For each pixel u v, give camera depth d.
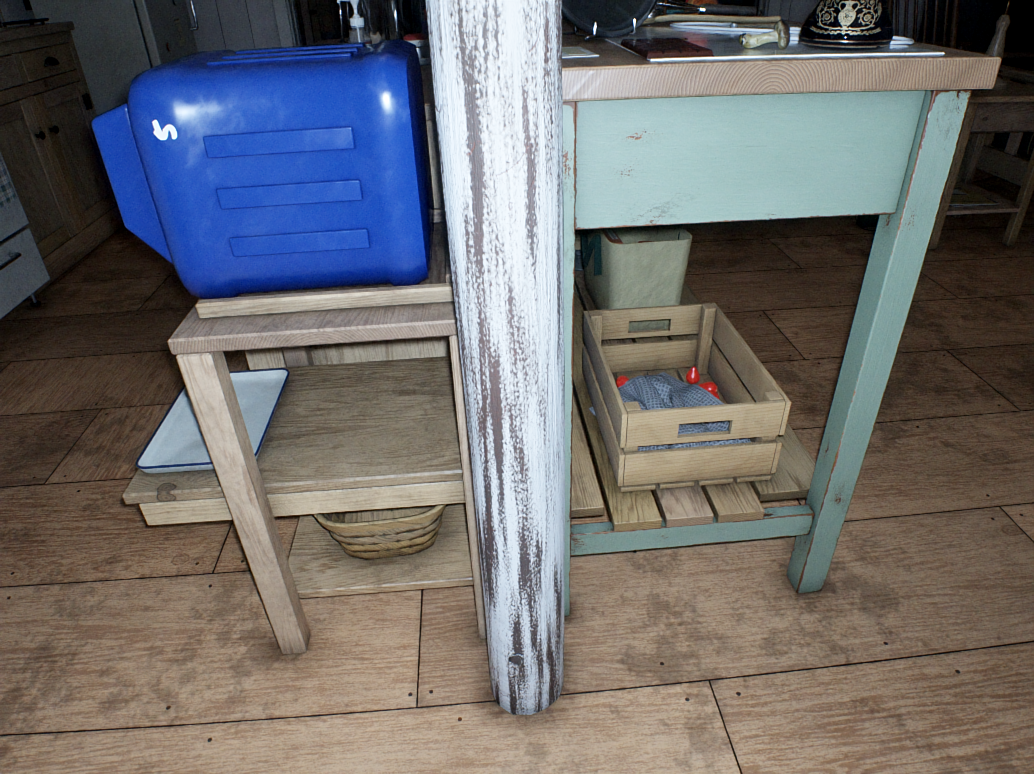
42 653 1.159
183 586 1.286
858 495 1.440
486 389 0.729
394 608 1.229
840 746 0.979
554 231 0.657
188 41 3.762
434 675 1.109
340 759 0.991
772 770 0.955
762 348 1.993
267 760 0.992
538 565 0.872
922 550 1.299
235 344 0.827
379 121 0.773
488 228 0.628
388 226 0.841
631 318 1.399
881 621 1.163
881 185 0.831
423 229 0.860
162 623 1.212
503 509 0.813
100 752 1.004
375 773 0.972
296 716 1.052
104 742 1.018
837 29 0.754
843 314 2.164
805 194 0.830
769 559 1.297
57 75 2.733
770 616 1.184
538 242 0.646
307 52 0.846
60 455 1.657
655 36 0.970
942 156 0.802
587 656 1.130
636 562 1.304
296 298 0.858
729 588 1.241
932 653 1.104
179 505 1.011
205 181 0.796
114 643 1.176
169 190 0.794
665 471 1.142
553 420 0.774
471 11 0.533
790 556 1.301
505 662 0.976
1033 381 1.793
